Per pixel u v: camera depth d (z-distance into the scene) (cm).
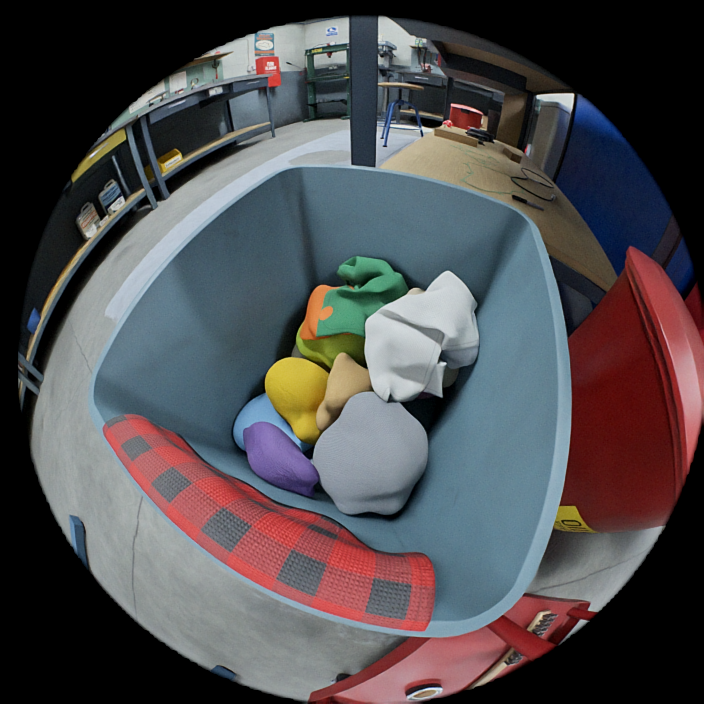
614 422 9.6
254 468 23.9
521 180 50.1
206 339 24.7
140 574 19.3
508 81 37.5
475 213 23.4
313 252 38.2
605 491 9.3
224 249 22.6
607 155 23.5
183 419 23.2
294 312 42.8
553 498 8.0
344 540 10.9
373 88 18.5
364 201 27.6
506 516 10.5
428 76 116.8
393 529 24.9
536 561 6.5
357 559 8.6
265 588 6.5
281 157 112.5
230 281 25.6
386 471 22.7
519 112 72.5
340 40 89.7
